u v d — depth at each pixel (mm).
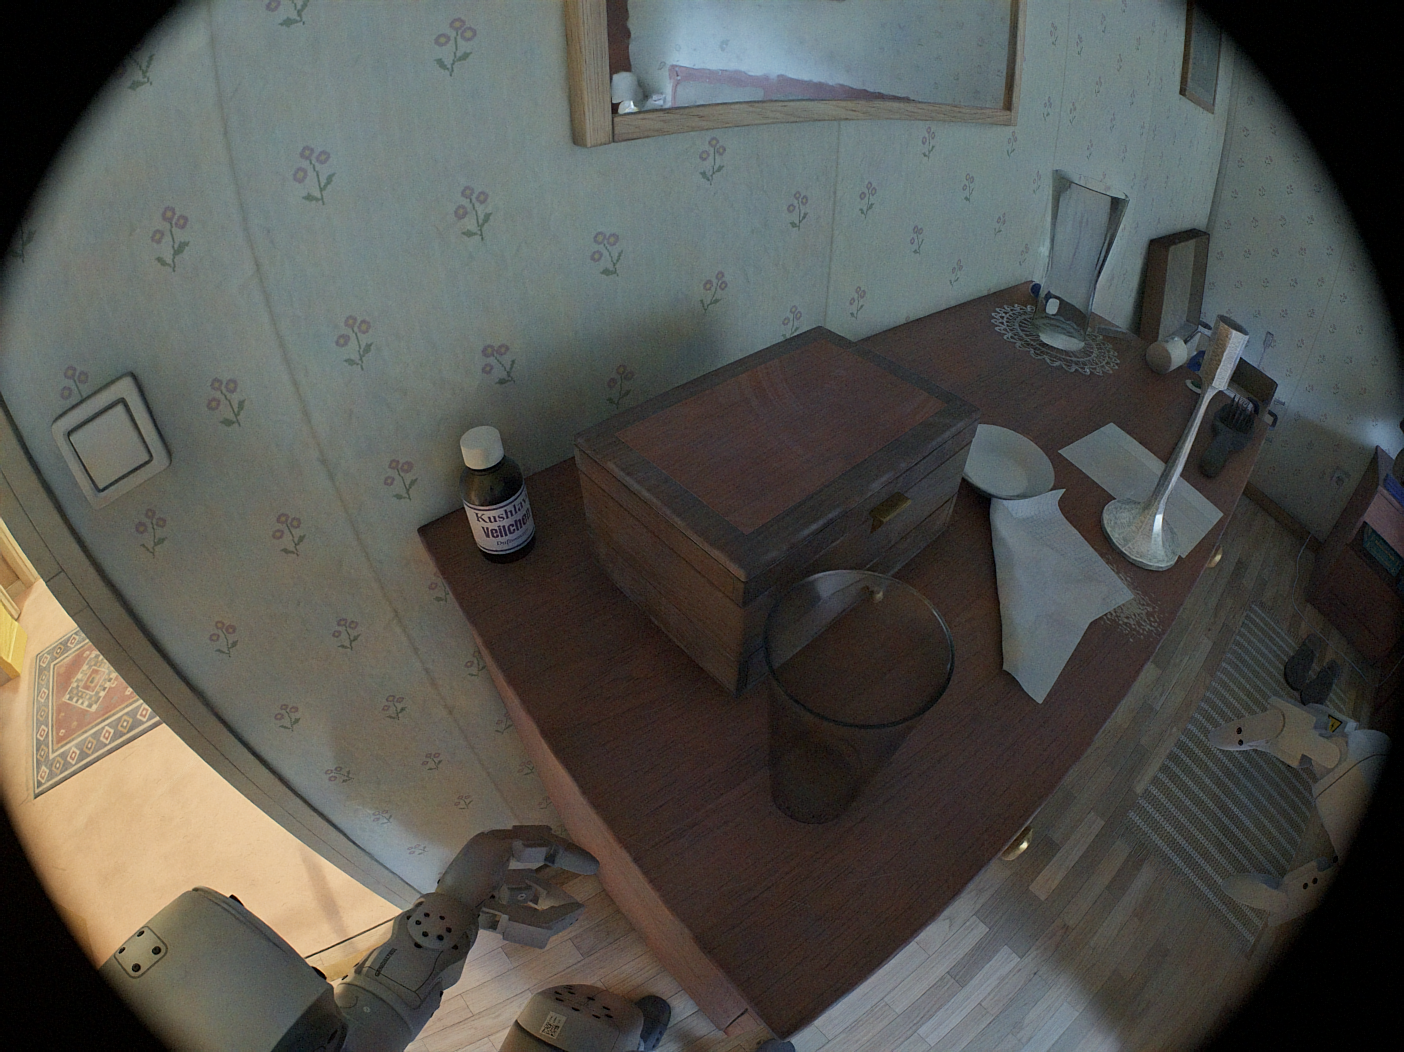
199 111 245
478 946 1023
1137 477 576
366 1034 254
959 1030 863
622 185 471
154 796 1155
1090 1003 841
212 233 302
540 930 433
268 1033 95
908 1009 913
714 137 488
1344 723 196
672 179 493
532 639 457
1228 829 1038
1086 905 1005
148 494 361
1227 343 355
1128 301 1360
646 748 396
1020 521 532
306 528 473
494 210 424
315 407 425
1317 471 1565
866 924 308
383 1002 286
